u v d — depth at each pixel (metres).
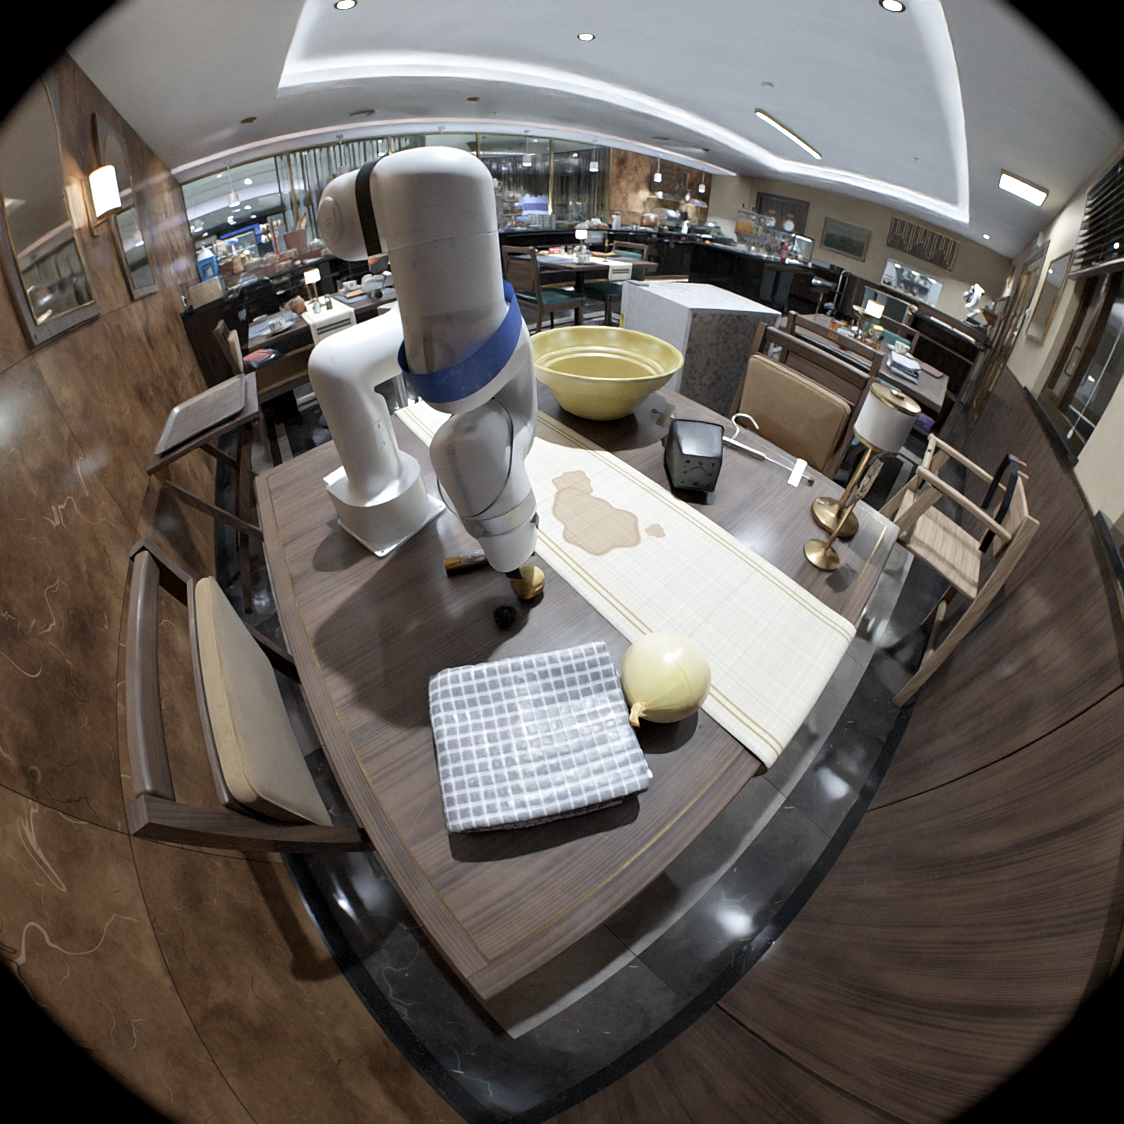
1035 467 0.826
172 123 0.784
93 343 0.606
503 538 0.375
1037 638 0.473
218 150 1.575
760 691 0.386
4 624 0.200
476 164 0.175
